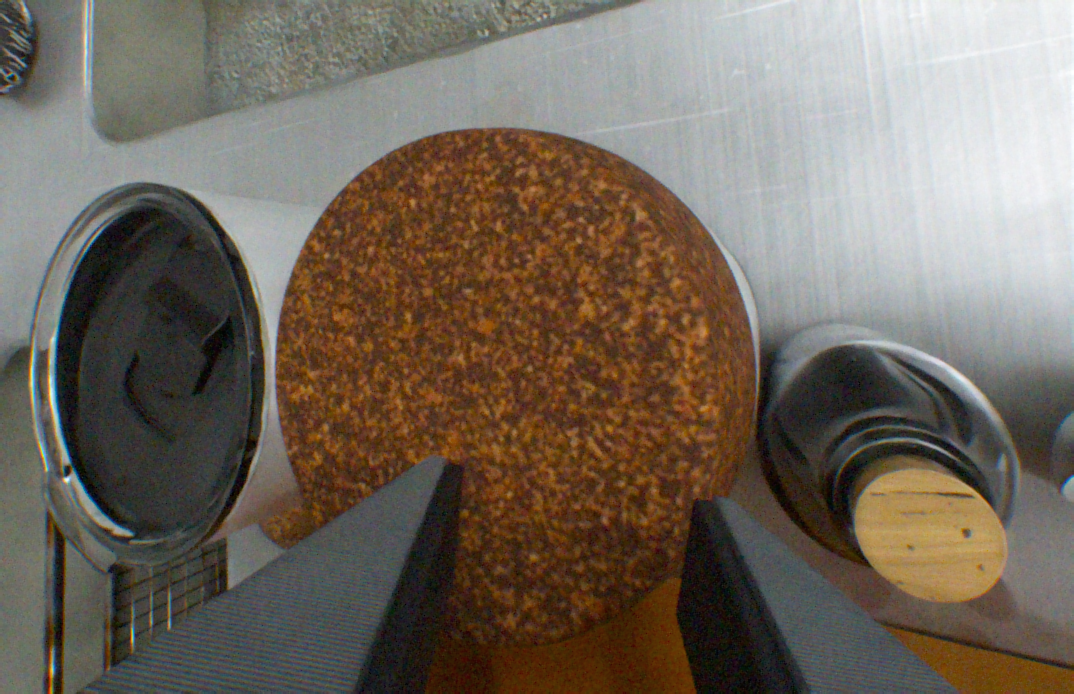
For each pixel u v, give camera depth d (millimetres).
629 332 73
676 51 185
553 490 77
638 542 71
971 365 146
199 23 410
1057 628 136
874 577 153
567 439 76
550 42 205
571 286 77
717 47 179
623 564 72
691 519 60
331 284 96
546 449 77
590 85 197
